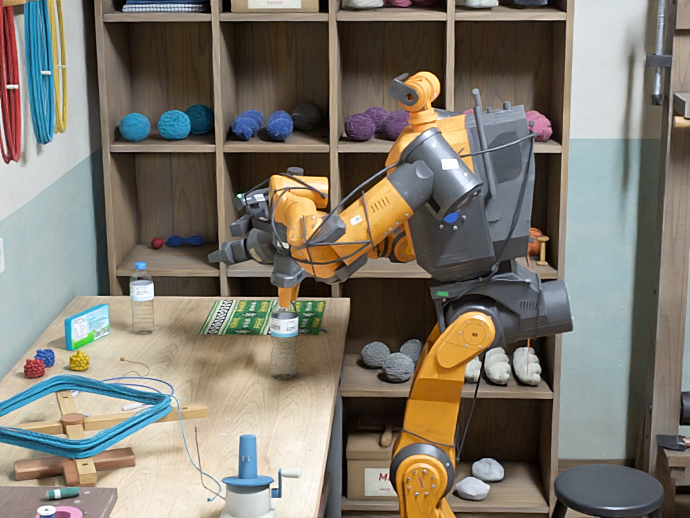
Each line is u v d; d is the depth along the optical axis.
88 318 3.179
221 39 3.640
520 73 3.920
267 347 3.154
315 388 2.877
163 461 2.496
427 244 2.704
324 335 3.241
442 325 2.807
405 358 3.890
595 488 3.327
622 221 4.028
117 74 3.791
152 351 3.130
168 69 3.967
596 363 4.148
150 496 2.345
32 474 2.415
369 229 2.510
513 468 4.185
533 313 2.765
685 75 3.535
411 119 2.731
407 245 3.037
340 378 3.207
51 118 3.068
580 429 4.206
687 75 3.535
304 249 2.540
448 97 3.611
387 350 4.017
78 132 3.620
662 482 3.836
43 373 2.958
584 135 3.966
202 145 3.682
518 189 2.667
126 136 3.720
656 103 3.565
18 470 2.407
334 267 2.568
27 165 3.138
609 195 4.010
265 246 3.012
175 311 3.447
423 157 2.508
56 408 2.770
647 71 3.909
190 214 4.079
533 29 3.885
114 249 3.768
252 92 3.973
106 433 2.311
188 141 3.743
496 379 3.844
